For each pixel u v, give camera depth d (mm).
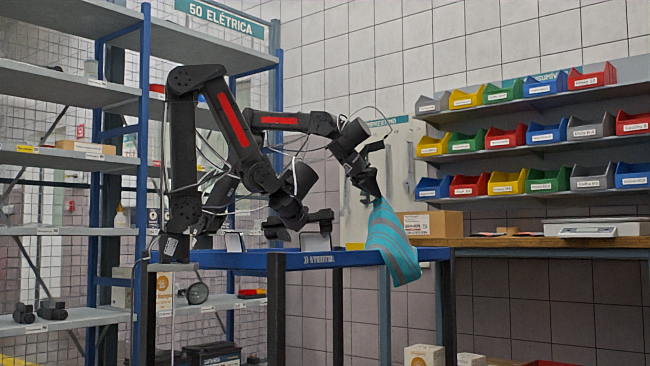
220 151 8998
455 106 2958
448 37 3300
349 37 3757
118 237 3118
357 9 3730
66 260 5898
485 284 3065
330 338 3694
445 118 3138
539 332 2872
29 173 6655
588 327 2731
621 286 2653
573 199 2795
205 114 3148
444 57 3308
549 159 2880
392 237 1538
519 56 3029
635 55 2665
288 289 3949
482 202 3088
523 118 2977
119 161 2629
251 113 1678
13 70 2317
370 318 3511
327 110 3834
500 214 3038
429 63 3368
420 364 2674
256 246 4173
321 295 3764
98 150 2601
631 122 2436
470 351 3093
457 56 3257
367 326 3521
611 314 2672
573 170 2611
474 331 3087
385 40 3576
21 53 6904
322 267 1303
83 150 2546
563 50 2888
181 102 1195
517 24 3047
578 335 2756
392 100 3514
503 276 3006
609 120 2596
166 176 1168
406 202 3382
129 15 2715
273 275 1184
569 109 2834
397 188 3428
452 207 3196
